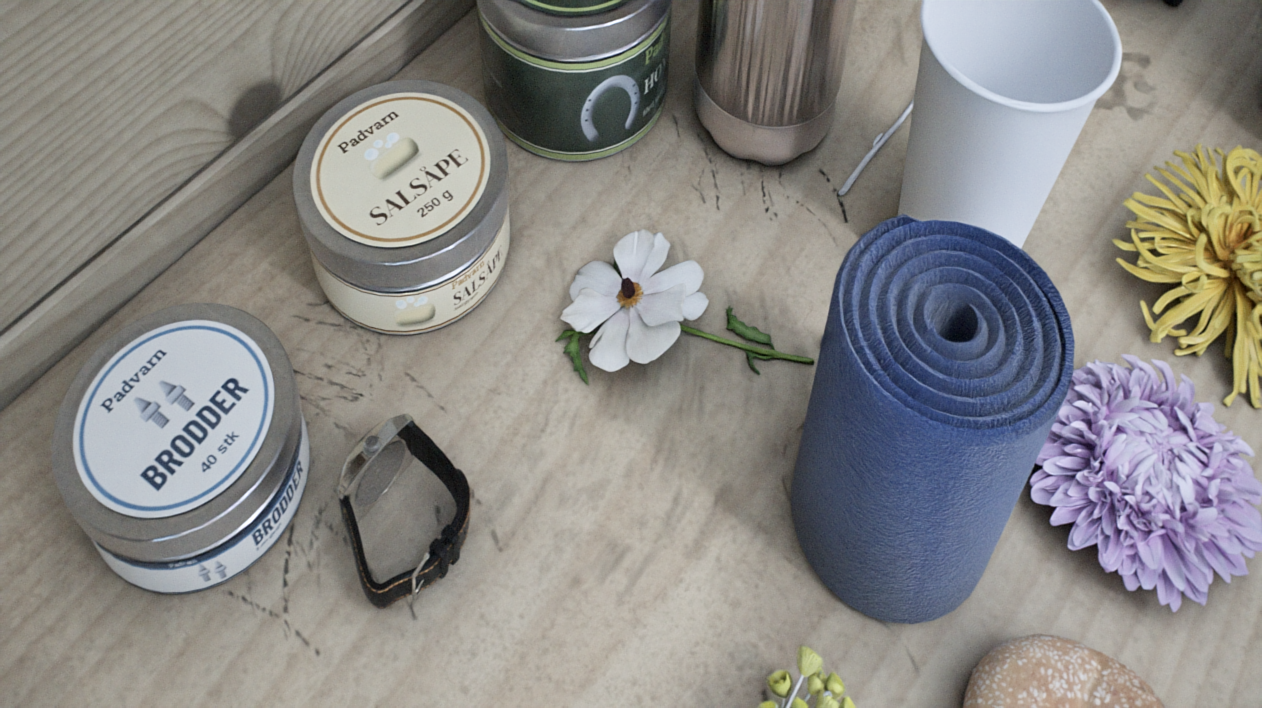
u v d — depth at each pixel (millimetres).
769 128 548
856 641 434
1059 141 457
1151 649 434
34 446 479
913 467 369
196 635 433
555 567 450
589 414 491
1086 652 406
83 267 502
